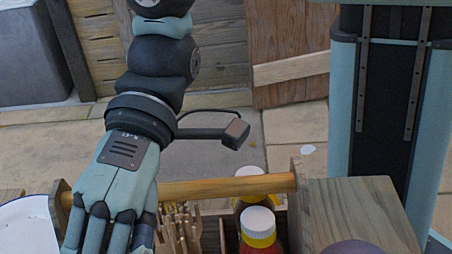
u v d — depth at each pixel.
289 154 1.734
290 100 1.969
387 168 0.856
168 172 1.802
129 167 0.323
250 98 2.115
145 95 0.358
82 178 0.319
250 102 2.087
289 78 1.882
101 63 2.303
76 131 2.209
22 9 2.164
